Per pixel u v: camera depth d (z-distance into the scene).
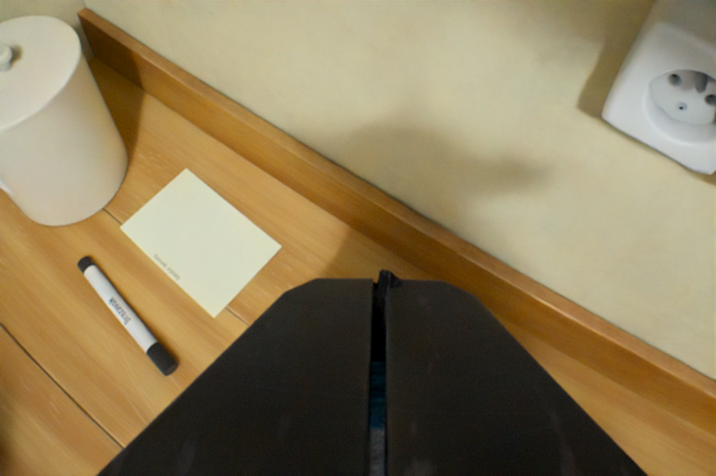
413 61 0.340
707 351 0.372
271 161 0.515
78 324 0.422
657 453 0.411
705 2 0.208
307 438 0.058
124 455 0.052
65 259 0.456
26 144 0.381
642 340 0.409
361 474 0.053
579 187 0.333
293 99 0.449
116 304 0.426
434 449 0.057
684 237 0.310
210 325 0.442
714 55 0.192
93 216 0.487
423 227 0.448
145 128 0.557
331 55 0.381
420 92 0.356
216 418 0.060
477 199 0.401
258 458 0.054
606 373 0.444
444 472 0.054
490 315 0.085
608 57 0.260
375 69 0.365
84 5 0.566
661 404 0.431
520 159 0.346
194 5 0.437
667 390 0.409
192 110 0.542
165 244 0.480
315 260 0.492
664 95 0.231
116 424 0.379
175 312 0.444
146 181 0.519
